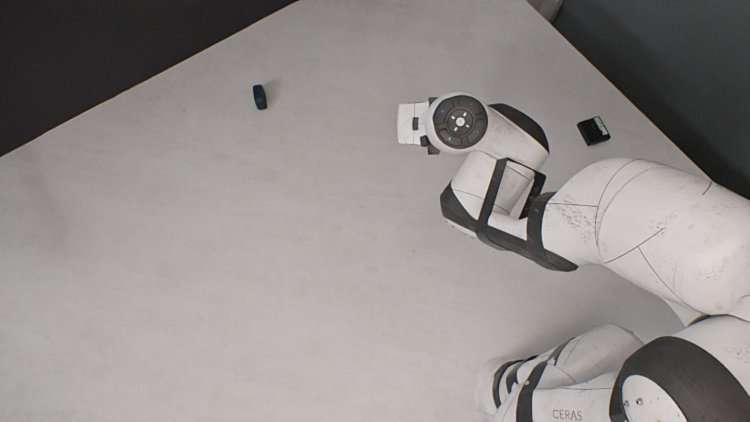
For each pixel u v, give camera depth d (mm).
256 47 1258
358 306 1026
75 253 1057
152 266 1050
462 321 1018
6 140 1111
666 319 1026
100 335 997
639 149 1170
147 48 1143
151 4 1058
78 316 1010
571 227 456
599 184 433
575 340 676
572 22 1551
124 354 985
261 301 1027
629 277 410
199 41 1222
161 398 956
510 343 1004
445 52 1262
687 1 1201
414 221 1096
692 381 310
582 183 455
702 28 1209
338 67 1240
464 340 1005
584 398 541
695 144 1423
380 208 1105
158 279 1040
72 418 941
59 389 959
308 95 1209
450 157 1154
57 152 1143
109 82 1155
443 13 1308
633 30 1379
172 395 959
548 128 1186
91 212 1091
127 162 1136
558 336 1011
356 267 1056
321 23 1289
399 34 1280
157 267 1049
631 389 348
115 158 1140
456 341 1004
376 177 1133
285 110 1193
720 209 347
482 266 1061
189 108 1191
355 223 1092
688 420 305
